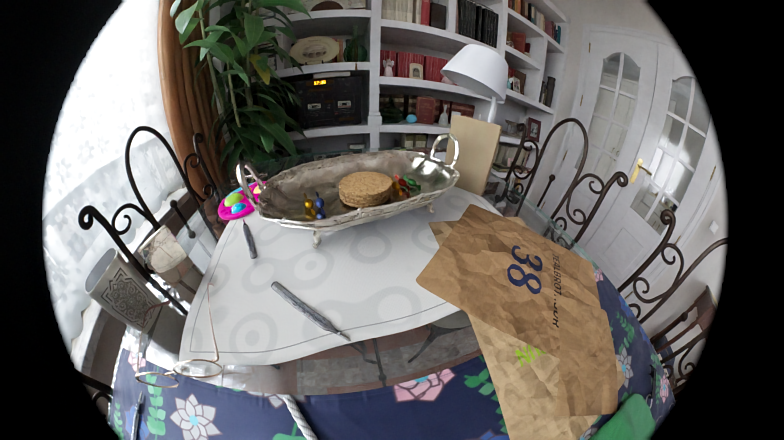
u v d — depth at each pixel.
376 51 0.706
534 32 0.633
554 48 0.703
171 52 0.161
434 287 0.207
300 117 0.859
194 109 0.369
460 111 1.181
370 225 0.299
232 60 0.310
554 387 0.090
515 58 0.816
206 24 0.233
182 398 0.057
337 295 0.197
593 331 0.121
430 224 0.303
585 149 0.296
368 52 0.745
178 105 0.290
